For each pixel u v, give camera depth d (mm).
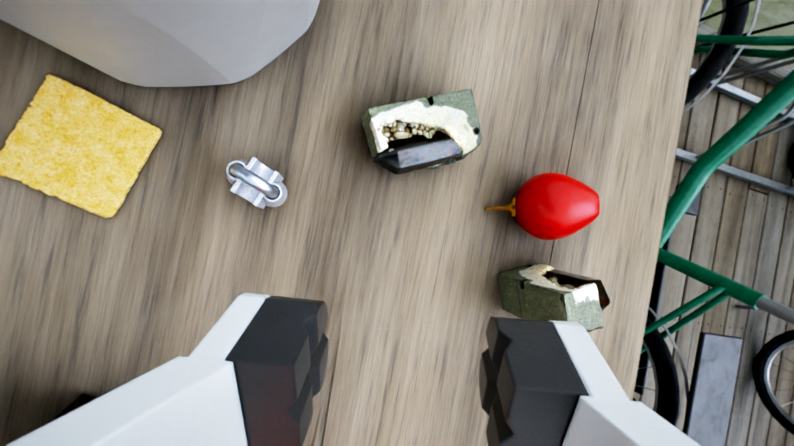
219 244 236
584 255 321
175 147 226
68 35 137
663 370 896
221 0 130
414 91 270
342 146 256
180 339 231
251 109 238
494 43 288
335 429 262
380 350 270
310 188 251
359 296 264
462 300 288
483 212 290
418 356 279
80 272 215
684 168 1525
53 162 205
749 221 1655
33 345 209
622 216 332
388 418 274
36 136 203
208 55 172
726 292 806
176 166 227
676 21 342
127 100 218
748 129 823
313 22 247
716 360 801
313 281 254
